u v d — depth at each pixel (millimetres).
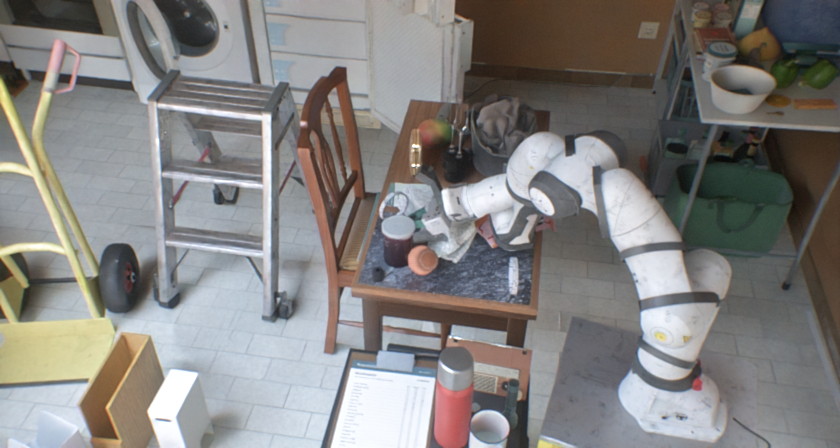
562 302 2919
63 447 2129
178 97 2605
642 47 3937
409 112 2545
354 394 1841
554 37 3977
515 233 1852
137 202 3378
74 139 3734
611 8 3831
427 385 1860
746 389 1794
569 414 1737
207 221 3282
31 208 3347
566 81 4115
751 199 3154
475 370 1796
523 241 1899
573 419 1728
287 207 3351
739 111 2515
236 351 2745
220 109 2554
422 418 1790
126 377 2266
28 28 3823
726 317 2865
